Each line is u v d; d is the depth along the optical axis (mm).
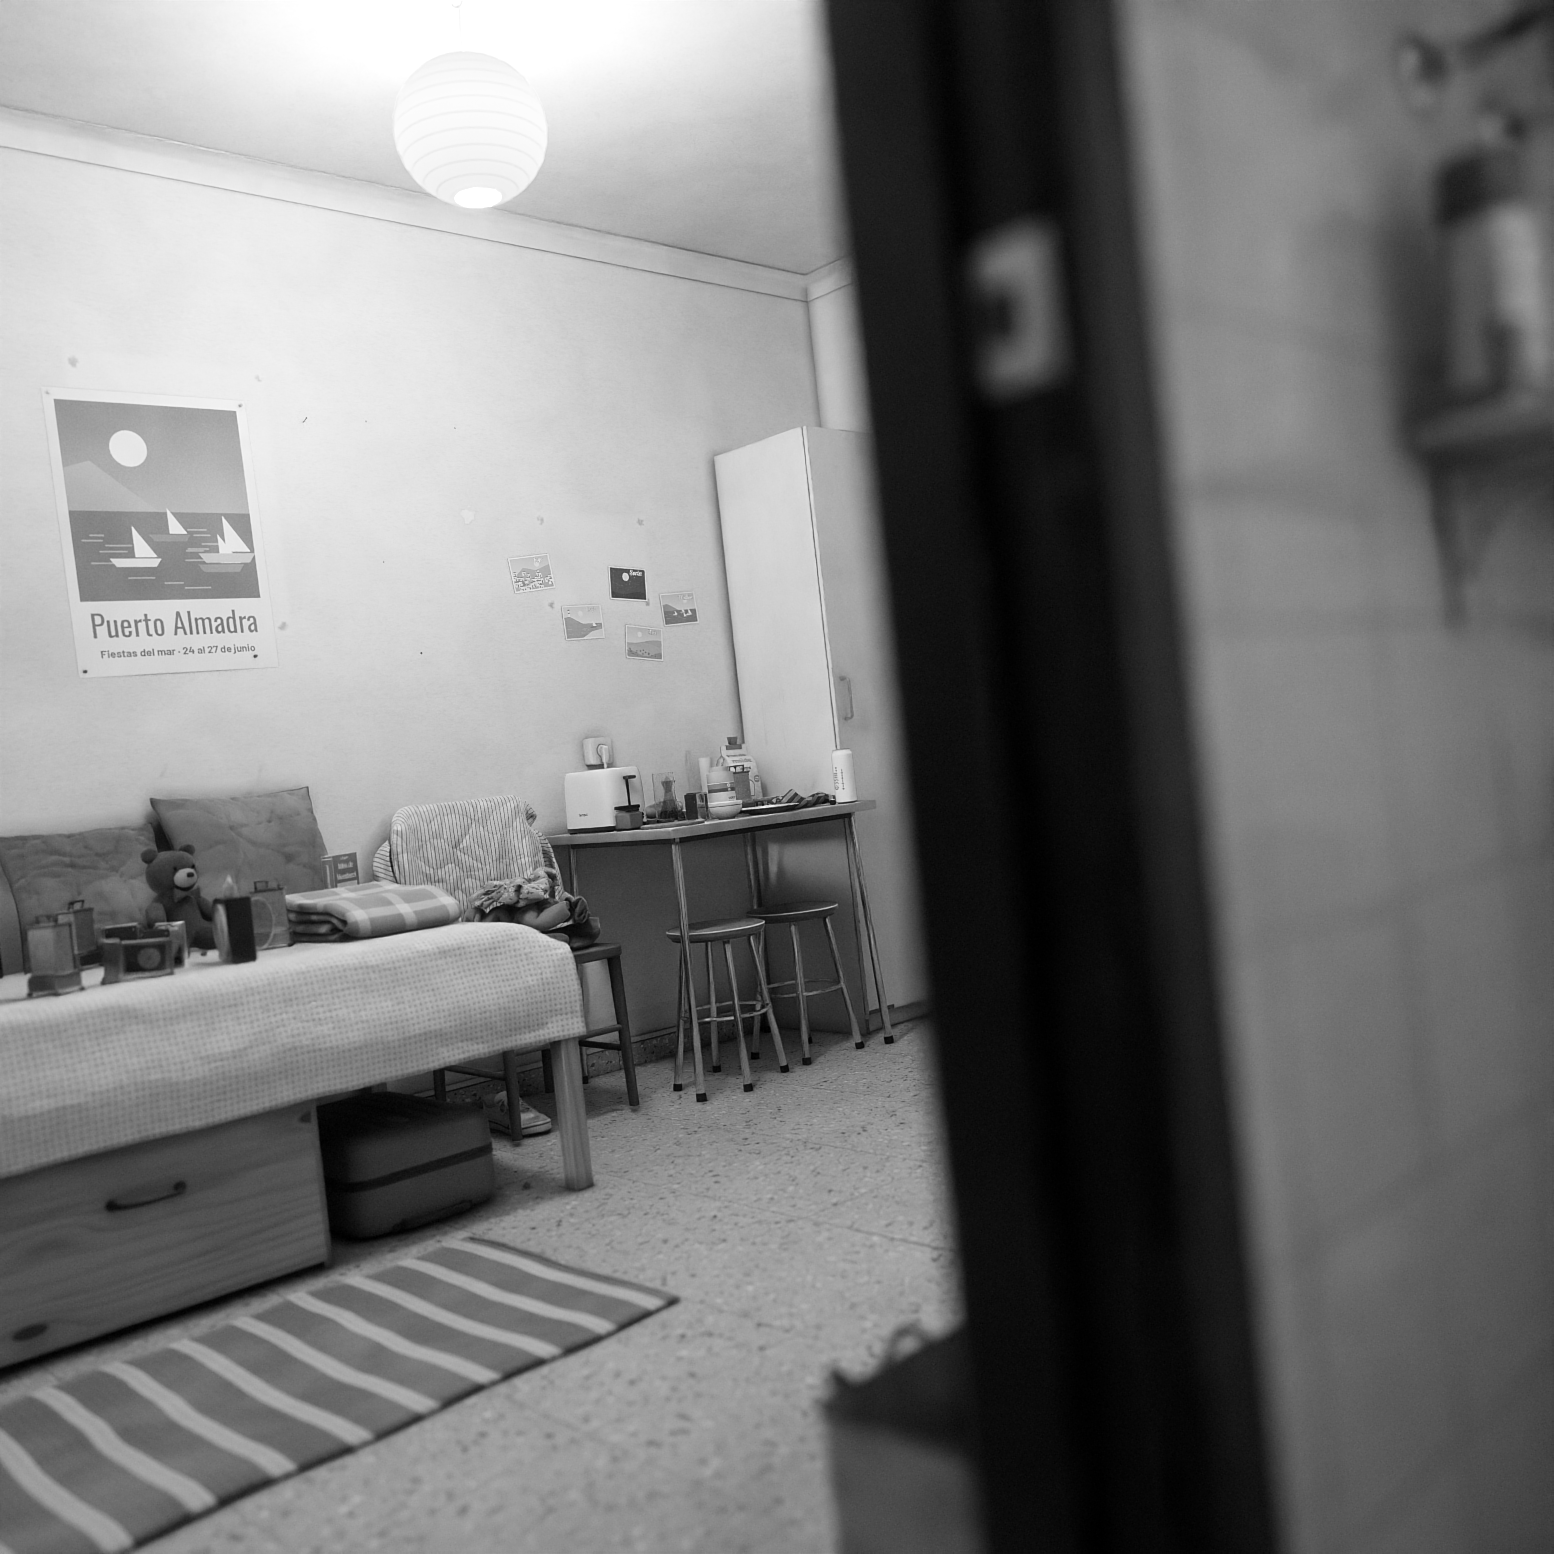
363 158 3862
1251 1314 634
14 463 3410
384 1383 2215
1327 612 759
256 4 3076
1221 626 688
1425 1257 784
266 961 2879
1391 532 817
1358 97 828
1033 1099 629
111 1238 2547
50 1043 2498
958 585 634
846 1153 3247
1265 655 711
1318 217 783
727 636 4891
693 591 4799
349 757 3934
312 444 3923
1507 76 992
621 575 4601
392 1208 2988
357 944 3038
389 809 4004
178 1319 2623
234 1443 2059
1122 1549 628
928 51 629
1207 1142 619
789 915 4261
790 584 4667
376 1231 2967
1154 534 623
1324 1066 723
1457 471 887
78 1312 2502
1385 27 860
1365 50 839
